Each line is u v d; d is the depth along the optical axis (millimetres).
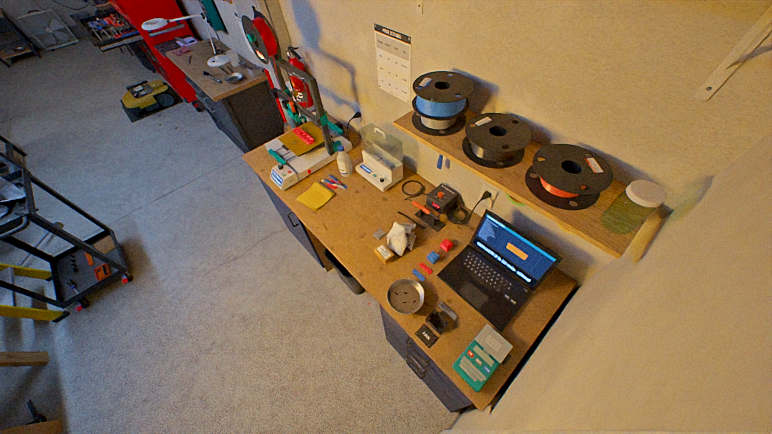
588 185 732
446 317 1102
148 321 2074
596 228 729
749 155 566
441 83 963
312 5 1421
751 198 428
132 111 3626
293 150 1602
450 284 1169
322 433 1624
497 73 910
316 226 1400
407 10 1025
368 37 1255
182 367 1874
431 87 937
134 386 1820
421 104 949
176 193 2860
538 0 720
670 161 709
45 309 2173
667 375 305
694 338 310
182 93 3494
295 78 1790
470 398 942
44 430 1639
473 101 1039
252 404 1727
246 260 2344
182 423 1687
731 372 238
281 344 1929
